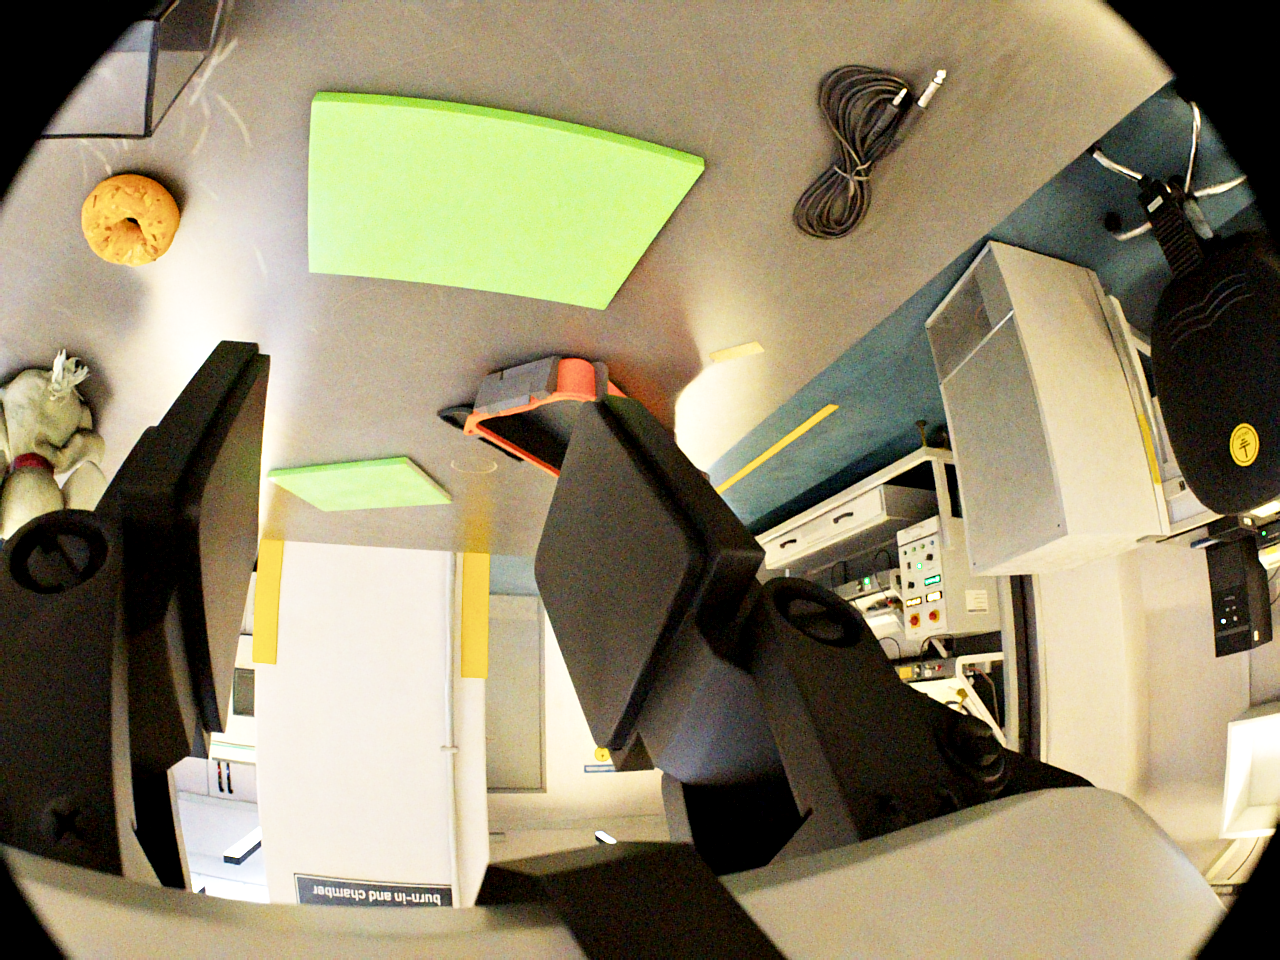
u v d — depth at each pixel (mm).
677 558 63
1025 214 1350
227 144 277
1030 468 1408
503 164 331
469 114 289
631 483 73
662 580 65
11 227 254
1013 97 252
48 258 308
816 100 288
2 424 416
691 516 65
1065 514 1266
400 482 865
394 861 1159
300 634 1224
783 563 4014
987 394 1594
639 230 397
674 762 65
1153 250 1328
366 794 1182
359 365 570
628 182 352
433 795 1224
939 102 272
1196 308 795
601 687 75
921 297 1814
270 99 254
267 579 1224
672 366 602
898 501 3058
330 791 1159
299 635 1222
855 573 3881
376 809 1179
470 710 1294
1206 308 766
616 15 237
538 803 6439
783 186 363
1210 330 764
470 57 257
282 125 276
